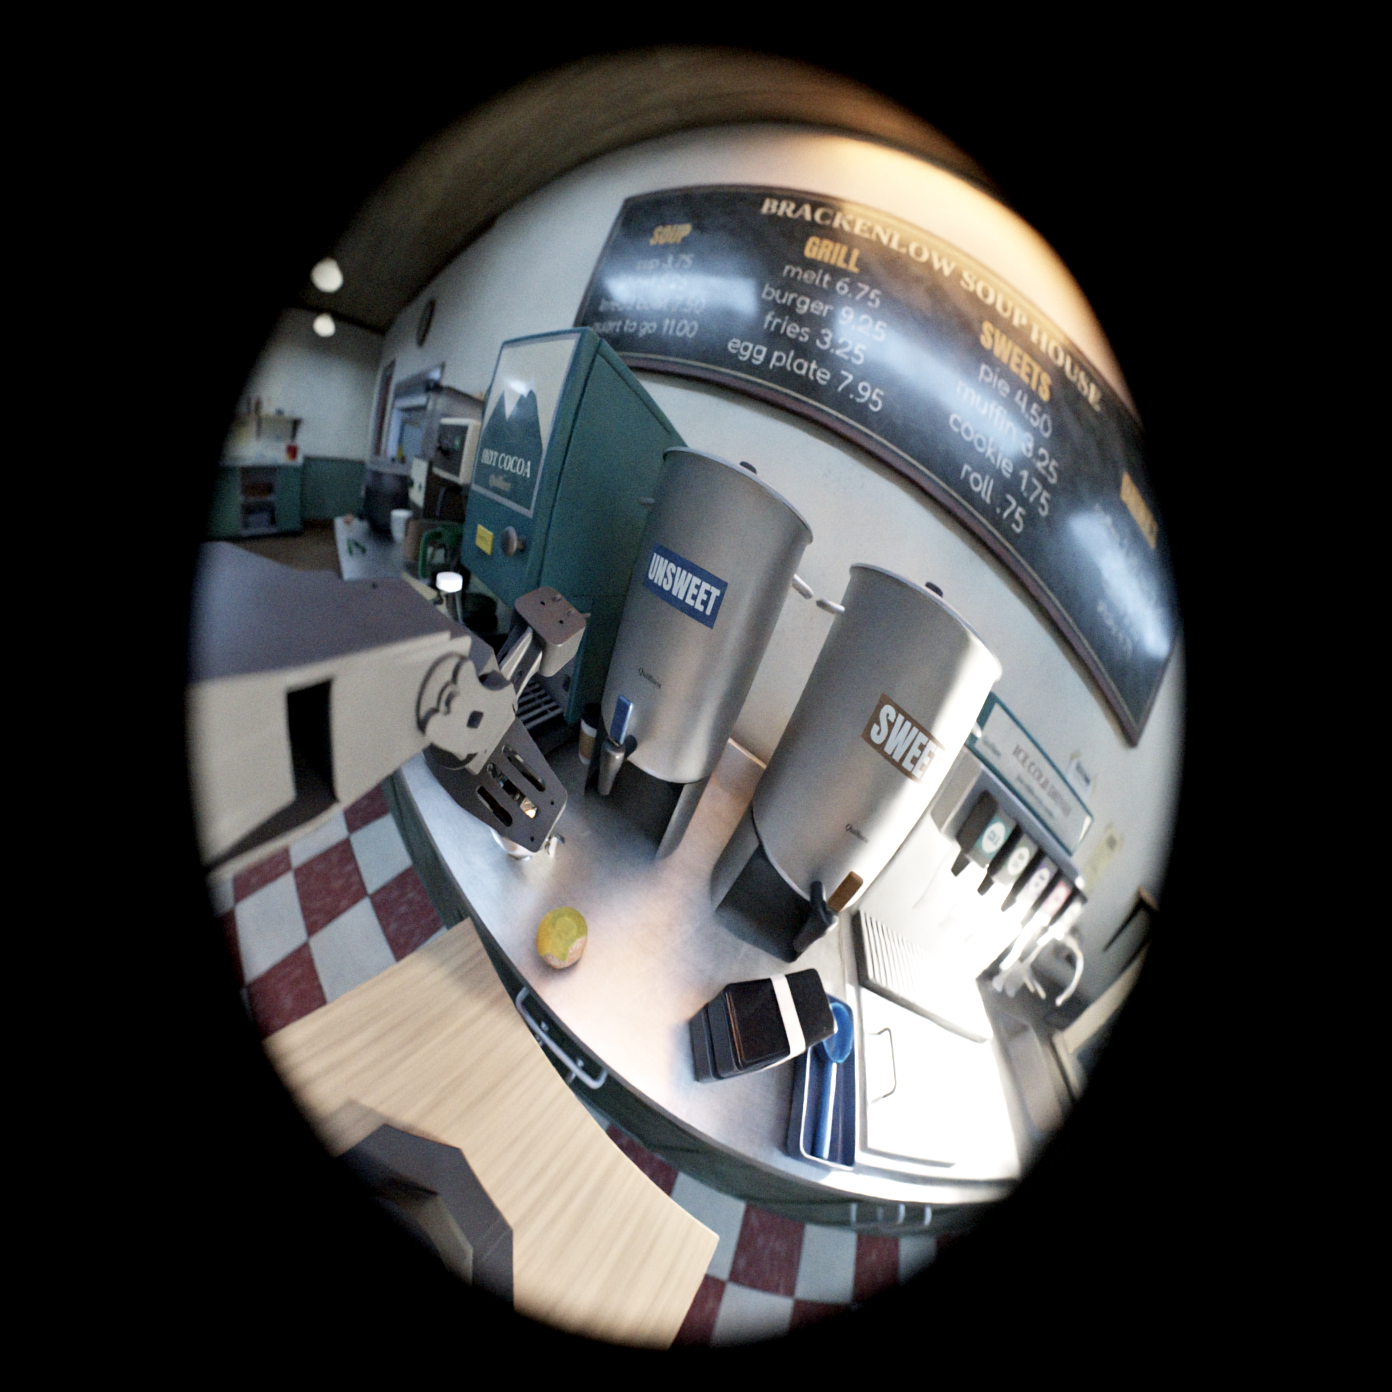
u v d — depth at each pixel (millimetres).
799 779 357
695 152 372
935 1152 145
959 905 381
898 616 258
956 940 443
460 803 145
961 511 417
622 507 471
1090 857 317
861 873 313
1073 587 294
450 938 247
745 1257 280
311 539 1791
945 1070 261
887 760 271
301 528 1722
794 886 353
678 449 304
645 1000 313
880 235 297
